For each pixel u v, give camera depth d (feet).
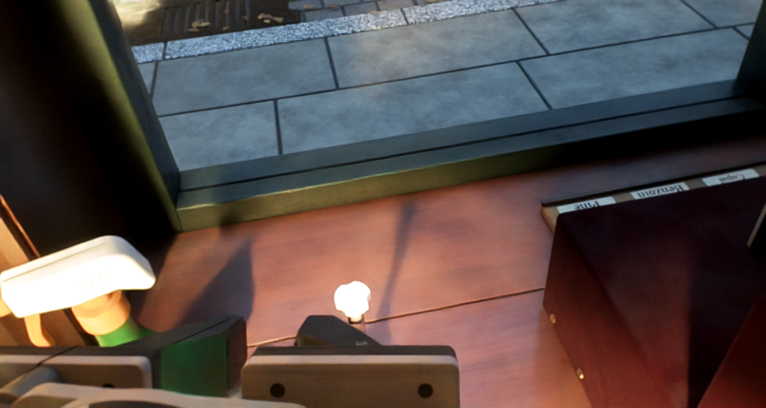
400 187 2.437
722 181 2.328
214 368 0.569
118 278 1.325
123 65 1.975
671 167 2.467
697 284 1.500
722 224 1.641
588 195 2.298
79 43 1.821
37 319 1.296
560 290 1.795
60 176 1.773
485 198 2.405
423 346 0.418
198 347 0.555
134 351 0.417
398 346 0.418
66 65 1.857
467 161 2.413
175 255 2.286
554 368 1.832
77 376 0.397
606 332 1.529
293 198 2.371
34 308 1.258
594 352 1.628
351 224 2.346
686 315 1.435
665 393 1.300
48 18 1.755
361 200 2.445
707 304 1.454
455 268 2.146
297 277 2.164
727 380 1.060
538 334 1.923
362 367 0.389
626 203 1.724
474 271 2.130
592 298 1.576
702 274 1.521
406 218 2.350
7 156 1.485
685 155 2.516
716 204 1.698
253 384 0.393
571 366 1.833
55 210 1.701
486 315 1.988
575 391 1.773
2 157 1.460
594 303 1.569
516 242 2.219
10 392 0.356
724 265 1.537
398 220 2.345
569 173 2.482
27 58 1.686
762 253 1.557
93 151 2.071
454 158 2.420
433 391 0.390
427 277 2.124
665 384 1.311
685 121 2.497
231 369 0.590
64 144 1.841
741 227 1.628
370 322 2.002
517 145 2.454
